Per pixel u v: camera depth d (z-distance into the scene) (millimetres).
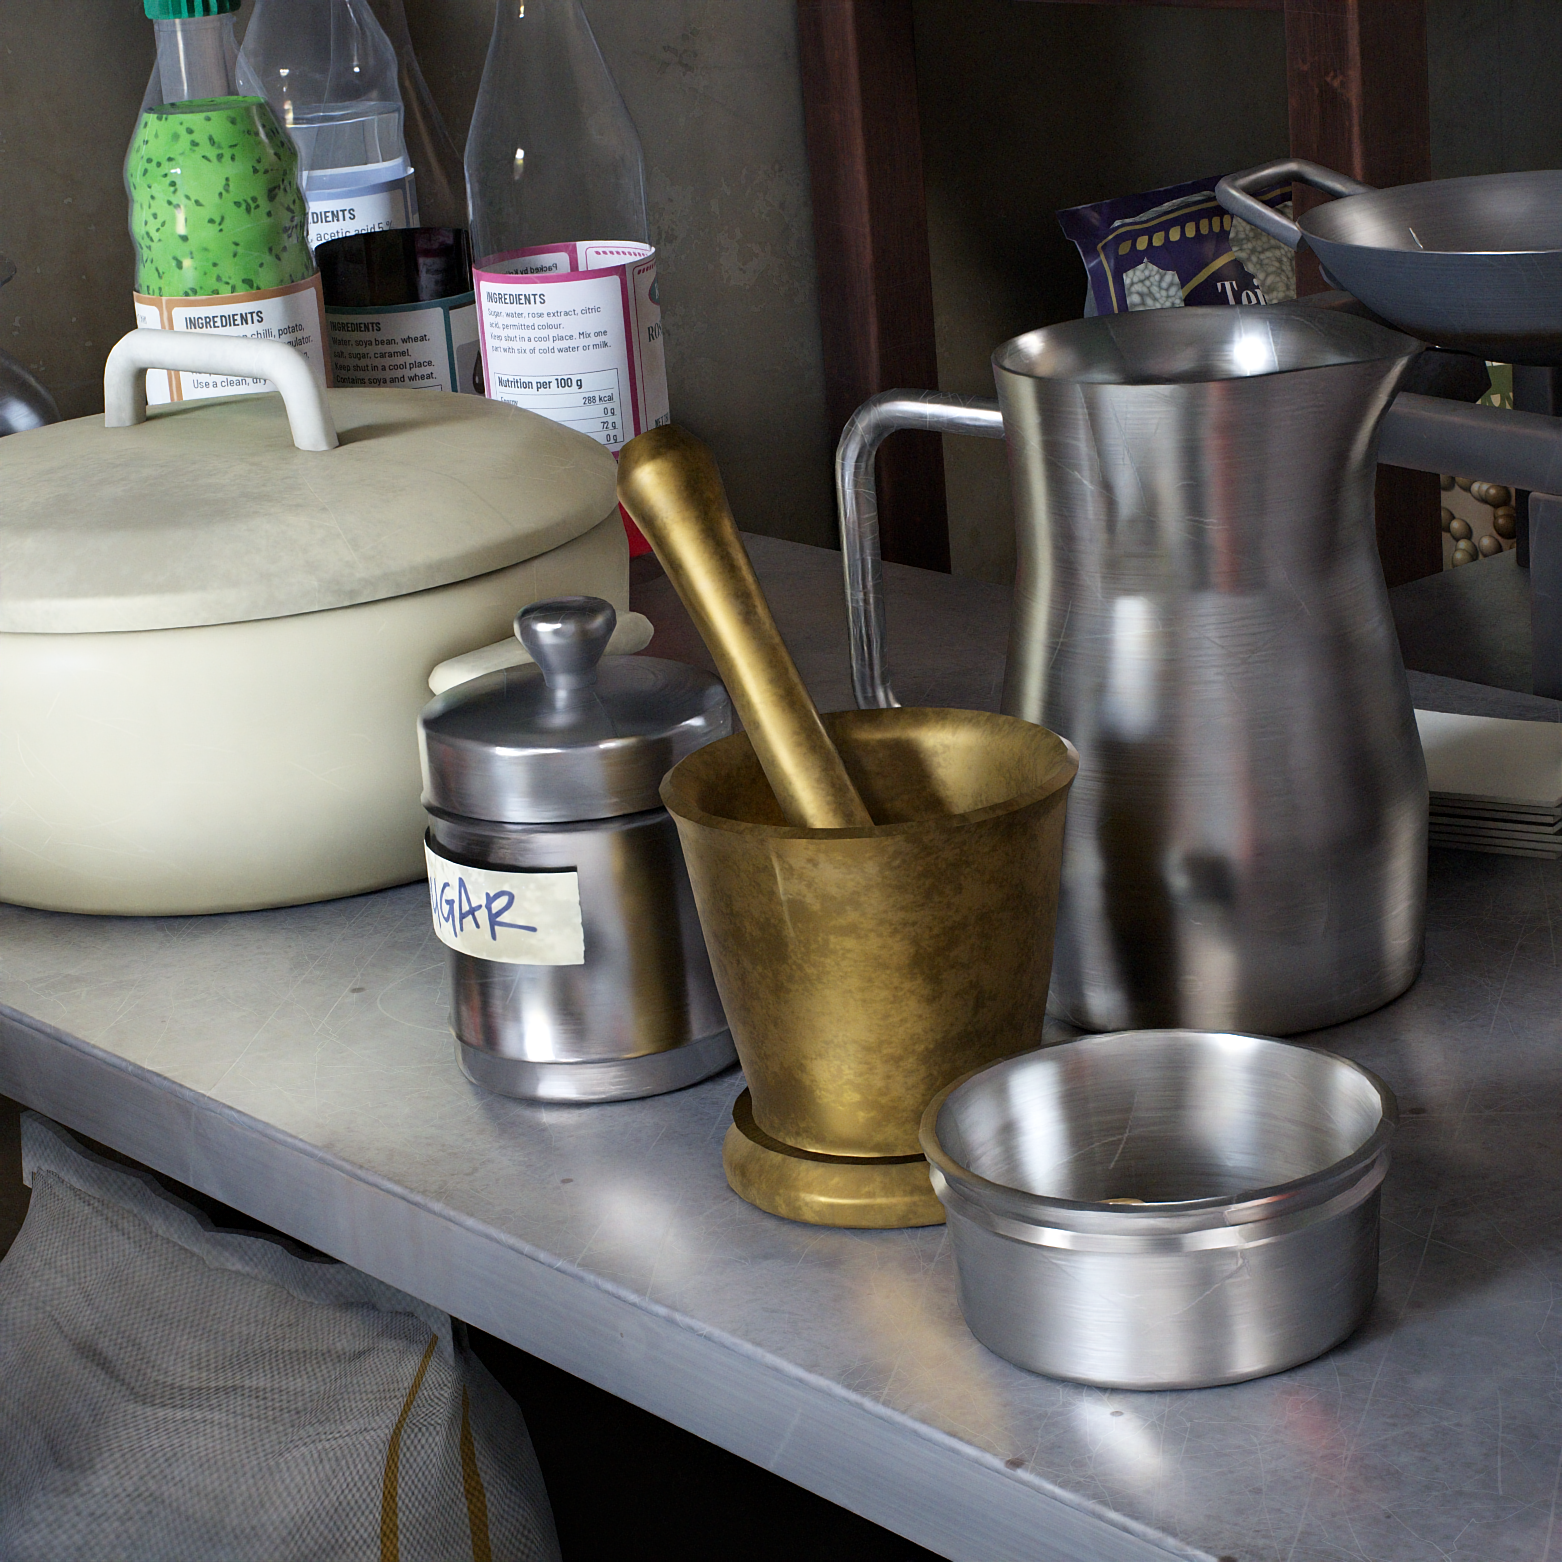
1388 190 1584
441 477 1150
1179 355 1030
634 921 962
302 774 1117
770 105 2033
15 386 1490
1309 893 969
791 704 910
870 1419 809
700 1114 966
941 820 855
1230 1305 790
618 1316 875
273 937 1122
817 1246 884
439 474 1152
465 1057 994
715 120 2012
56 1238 1596
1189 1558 738
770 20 2023
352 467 1158
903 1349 829
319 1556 1439
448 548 1122
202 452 1180
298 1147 972
